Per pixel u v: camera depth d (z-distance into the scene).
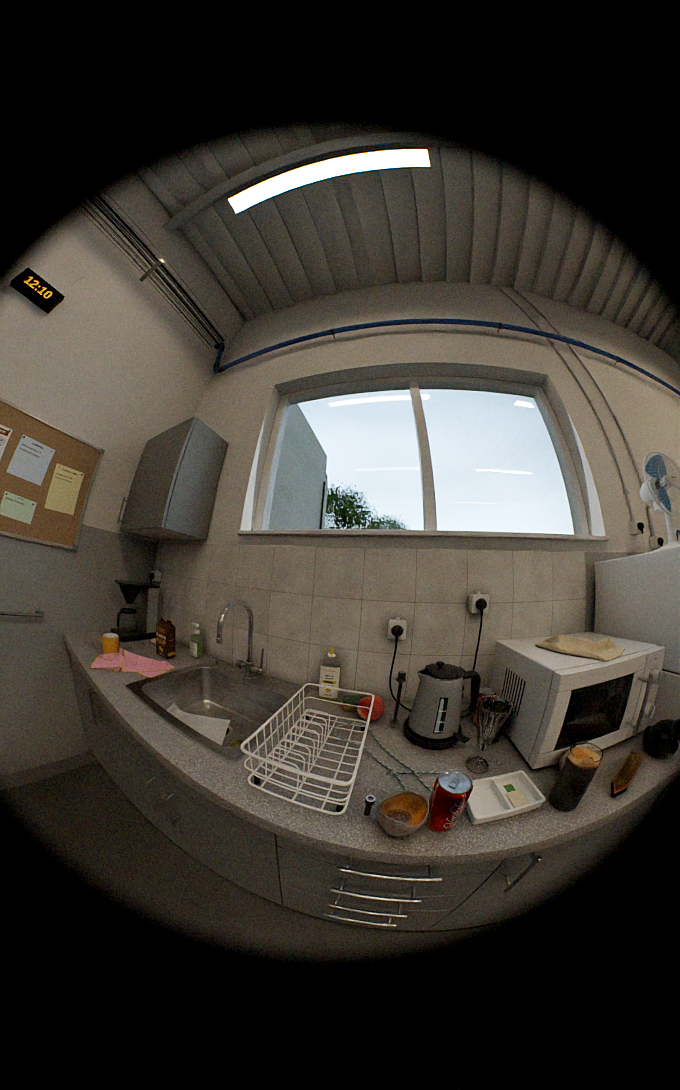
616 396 0.514
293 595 0.888
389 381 1.095
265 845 0.203
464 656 0.656
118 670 0.531
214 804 0.256
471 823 0.151
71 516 0.672
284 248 0.897
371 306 1.190
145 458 1.011
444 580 0.735
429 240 0.693
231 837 0.223
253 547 0.988
